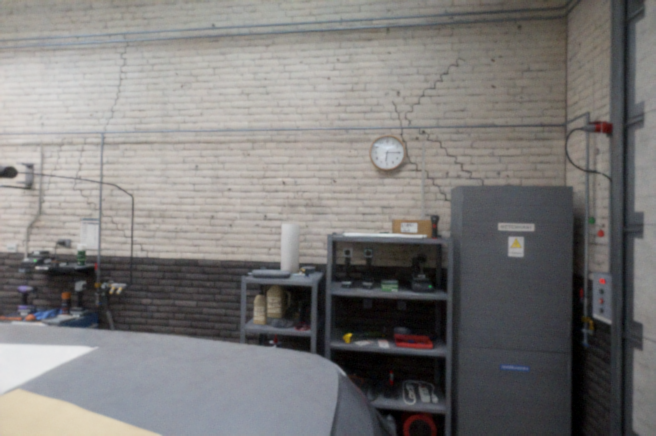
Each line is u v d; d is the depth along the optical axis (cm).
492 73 263.5
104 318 303.5
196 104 295.5
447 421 226.4
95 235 305.3
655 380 166.5
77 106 310.7
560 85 257.2
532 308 227.7
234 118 290.6
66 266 289.2
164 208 297.6
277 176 284.8
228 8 292.8
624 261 190.0
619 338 186.1
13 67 320.0
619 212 187.1
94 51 309.2
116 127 305.0
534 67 259.7
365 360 272.7
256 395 72.4
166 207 297.6
